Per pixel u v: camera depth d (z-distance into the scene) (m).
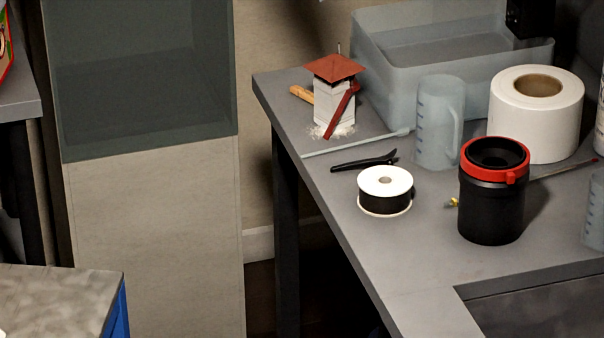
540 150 2.385
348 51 3.471
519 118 2.360
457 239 2.238
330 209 2.314
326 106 2.482
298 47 3.427
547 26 2.463
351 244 2.235
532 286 2.190
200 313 3.342
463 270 2.173
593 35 2.627
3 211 3.418
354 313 3.559
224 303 3.344
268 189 3.640
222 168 3.127
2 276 2.430
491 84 2.409
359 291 3.630
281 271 2.890
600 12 2.584
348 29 3.435
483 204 2.177
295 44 3.420
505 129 2.389
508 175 2.130
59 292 2.390
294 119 2.541
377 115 2.544
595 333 2.286
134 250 3.189
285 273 2.896
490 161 2.240
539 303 2.215
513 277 2.169
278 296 2.948
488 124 2.434
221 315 3.363
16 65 2.811
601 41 2.601
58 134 2.969
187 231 3.198
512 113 2.363
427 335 2.052
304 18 3.386
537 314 2.227
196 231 3.205
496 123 2.404
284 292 2.924
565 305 2.233
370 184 2.291
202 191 3.147
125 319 2.471
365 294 3.619
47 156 3.339
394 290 2.138
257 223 3.692
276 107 2.576
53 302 2.369
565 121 2.363
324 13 3.393
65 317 2.336
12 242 3.315
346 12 3.407
